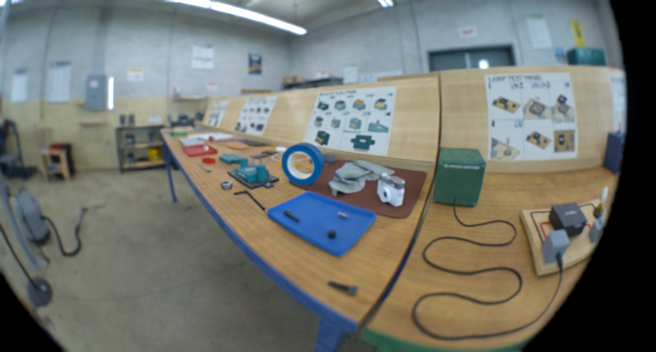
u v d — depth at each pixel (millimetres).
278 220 307
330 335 149
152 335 238
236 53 4538
